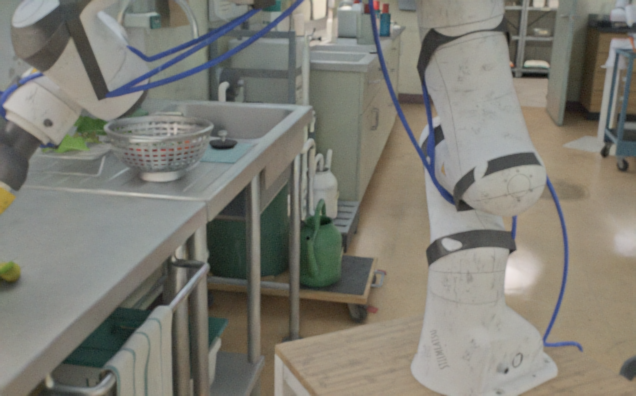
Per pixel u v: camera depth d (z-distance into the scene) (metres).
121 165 1.735
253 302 2.057
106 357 1.798
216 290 3.167
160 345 1.112
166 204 1.417
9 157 0.891
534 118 7.152
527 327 1.070
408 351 1.152
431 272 1.034
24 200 1.428
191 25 2.189
